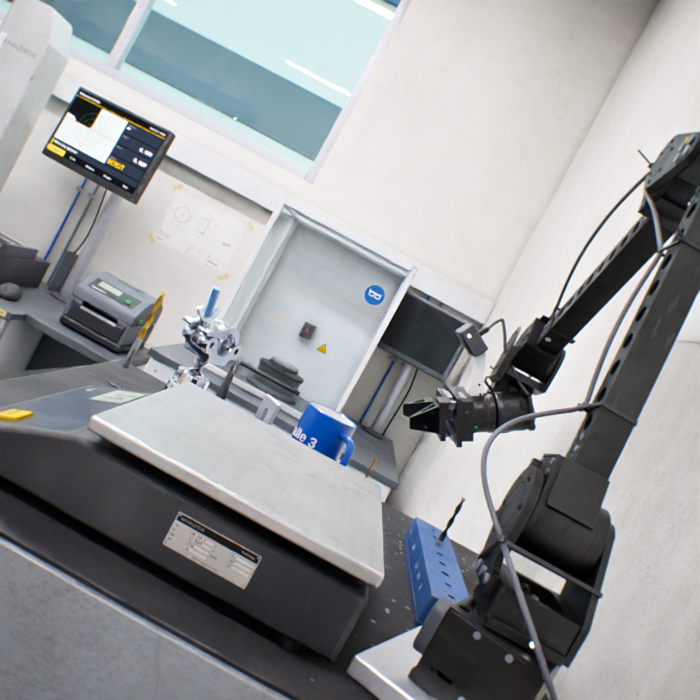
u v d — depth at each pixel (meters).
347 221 2.708
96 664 0.524
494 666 0.574
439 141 2.684
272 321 2.551
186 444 0.624
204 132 2.723
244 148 2.718
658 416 0.895
